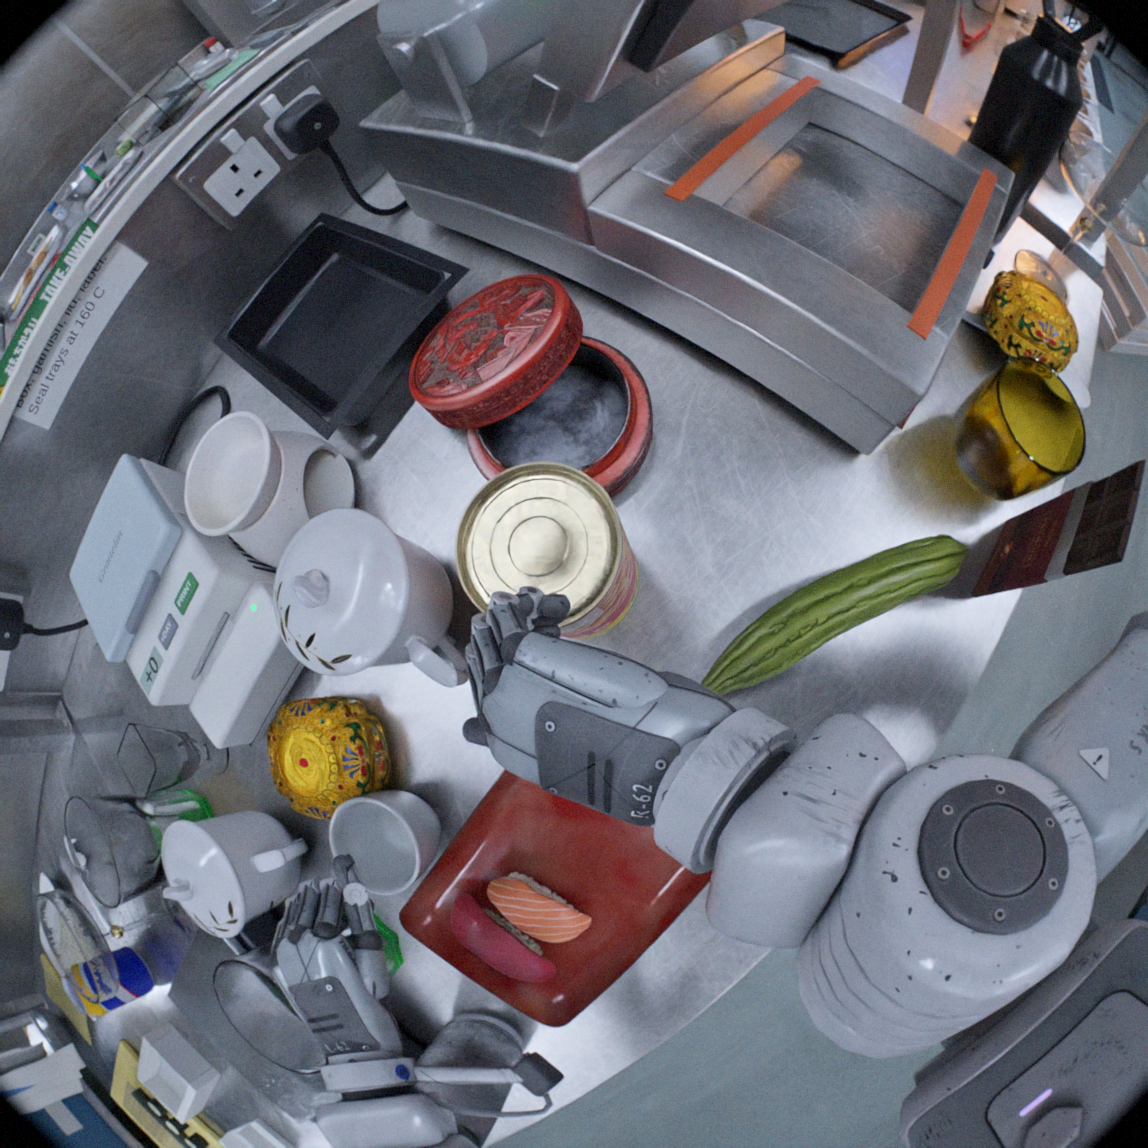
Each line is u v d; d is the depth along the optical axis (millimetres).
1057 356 252
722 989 284
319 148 312
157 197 253
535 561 234
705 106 258
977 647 285
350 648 248
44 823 426
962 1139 84
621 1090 999
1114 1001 83
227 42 807
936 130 227
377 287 397
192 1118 321
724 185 270
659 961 295
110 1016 377
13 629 291
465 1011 310
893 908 66
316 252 397
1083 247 289
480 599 236
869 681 298
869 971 67
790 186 284
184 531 297
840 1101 867
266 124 262
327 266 413
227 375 423
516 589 234
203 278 352
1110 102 966
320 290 411
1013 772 81
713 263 241
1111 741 80
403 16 274
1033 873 59
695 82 231
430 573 294
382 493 370
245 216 317
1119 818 63
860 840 84
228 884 249
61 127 603
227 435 301
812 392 287
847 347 227
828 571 311
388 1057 151
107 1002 273
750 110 252
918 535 302
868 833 82
